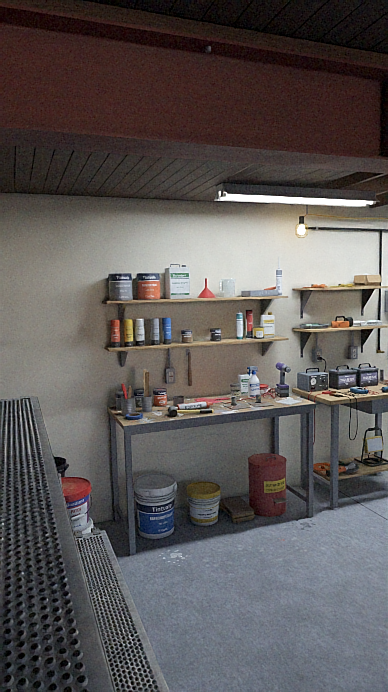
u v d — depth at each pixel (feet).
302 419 14.128
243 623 8.636
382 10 4.163
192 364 13.082
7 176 9.587
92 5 3.933
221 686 7.271
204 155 4.709
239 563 10.539
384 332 15.188
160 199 12.345
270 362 13.897
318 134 4.997
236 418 11.579
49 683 1.861
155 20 4.115
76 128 4.186
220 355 13.339
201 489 12.465
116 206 11.985
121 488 12.734
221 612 8.946
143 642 5.594
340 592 9.448
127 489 10.800
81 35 4.118
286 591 9.521
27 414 6.062
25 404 6.630
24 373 11.623
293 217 13.699
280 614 8.851
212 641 8.210
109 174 9.632
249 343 13.608
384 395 13.023
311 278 14.093
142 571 10.327
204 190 11.401
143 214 12.234
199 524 12.290
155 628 8.563
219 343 12.565
